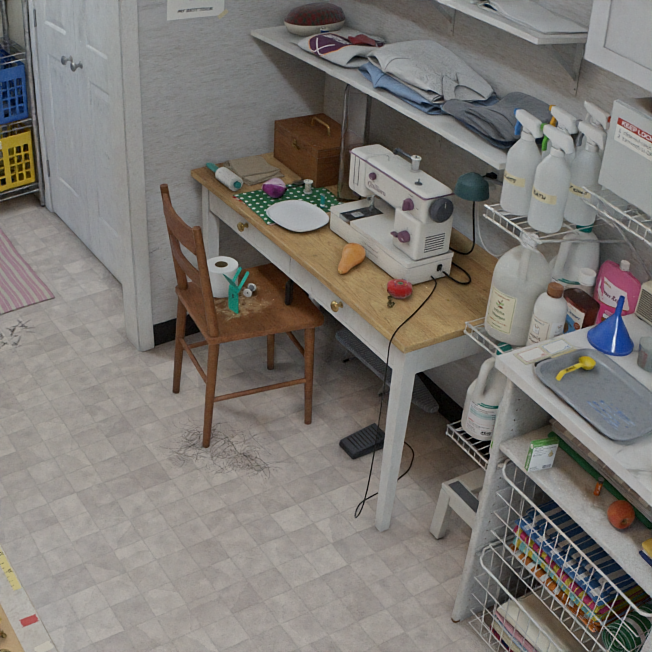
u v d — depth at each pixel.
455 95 2.467
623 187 2.028
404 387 2.731
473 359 3.256
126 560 3.068
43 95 4.032
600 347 2.250
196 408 3.548
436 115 2.451
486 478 2.497
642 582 2.113
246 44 3.022
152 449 3.401
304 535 3.149
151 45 2.860
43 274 4.155
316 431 3.477
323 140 3.105
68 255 4.261
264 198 3.106
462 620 2.940
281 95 3.246
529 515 2.539
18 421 3.496
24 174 4.413
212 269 3.160
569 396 2.127
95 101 3.537
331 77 3.240
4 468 3.334
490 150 2.309
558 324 2.317
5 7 3.998
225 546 3.113
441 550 3.121
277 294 3.245
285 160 3.265
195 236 2.775
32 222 4.479
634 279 2.379
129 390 3.613
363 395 3.616
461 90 2.488
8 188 4.424
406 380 2.714
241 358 3.749
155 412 3.531
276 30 2.944
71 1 3.330
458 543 3.142
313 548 3.114
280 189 3.064
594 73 2.219
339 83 3.216
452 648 2.872
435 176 3.006
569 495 2.281
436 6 2.509
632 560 2.151
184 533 3.146
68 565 3.051
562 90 2.350
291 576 3.038
